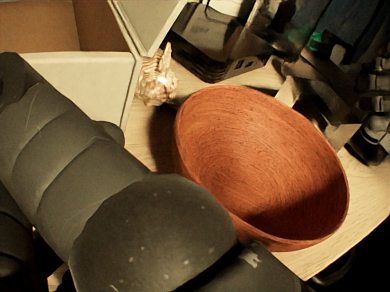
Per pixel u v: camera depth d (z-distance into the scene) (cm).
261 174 20.6
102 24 17.0
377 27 84.1
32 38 23.8
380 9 75.2
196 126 18.6
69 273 7.6
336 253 19.0
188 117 17.4
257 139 21.3
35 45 23.2
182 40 28.4
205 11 37.8
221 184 18.9
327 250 18.9
